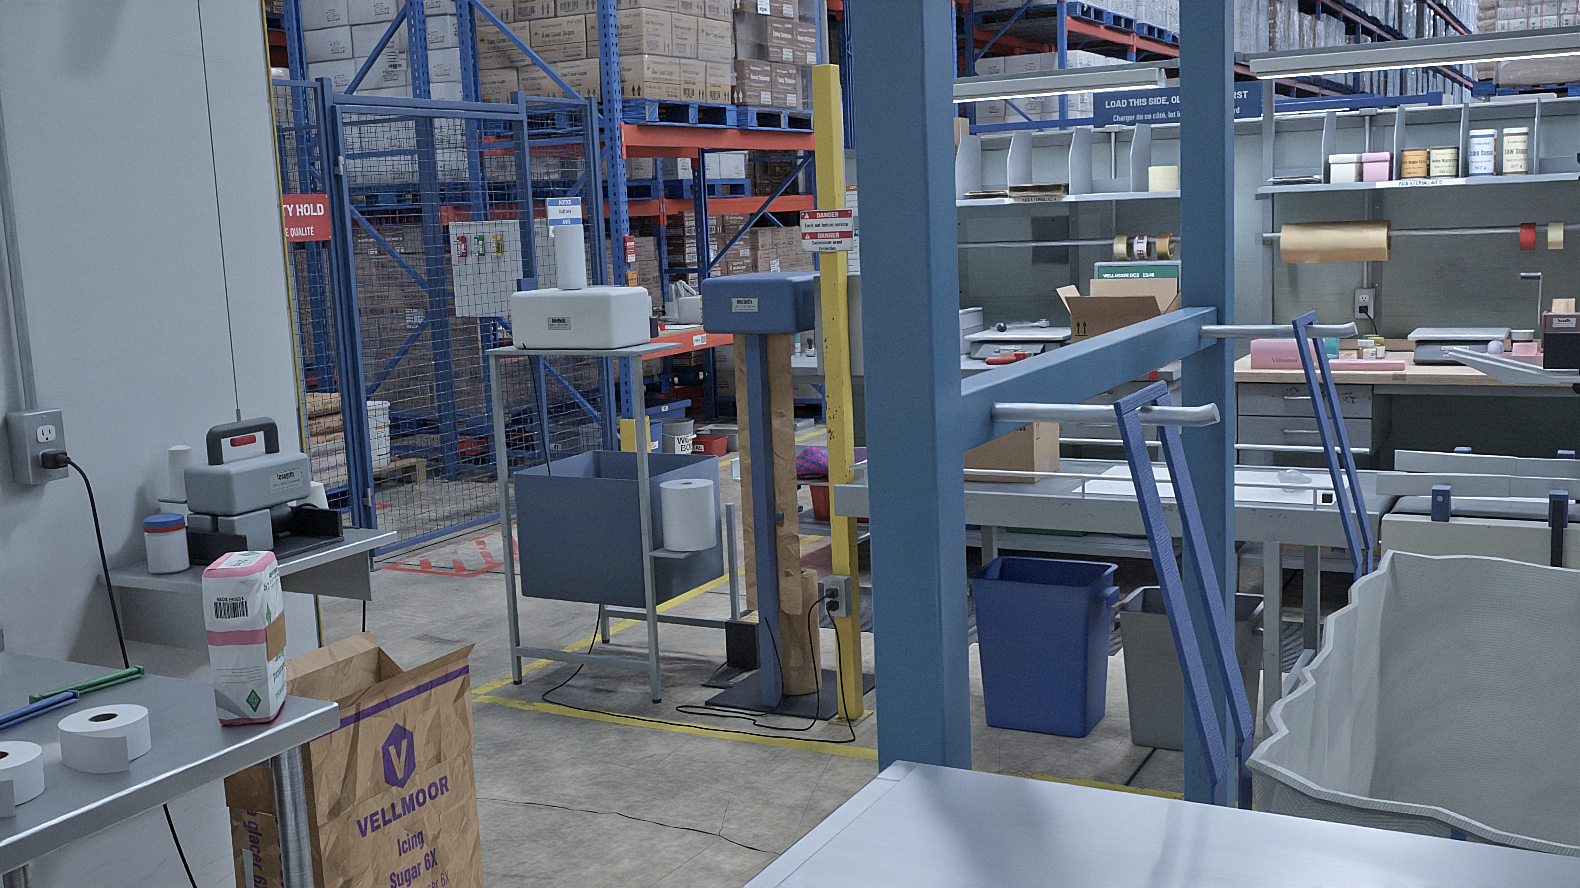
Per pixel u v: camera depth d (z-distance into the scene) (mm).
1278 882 884
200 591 2530
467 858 2723
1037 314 6662
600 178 8470
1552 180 5320
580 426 9233
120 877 2712
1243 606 4377
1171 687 4247
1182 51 2014
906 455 1186
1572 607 1850
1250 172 6150
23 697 2217
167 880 2802
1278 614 3857
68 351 2588
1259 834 951
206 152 2828
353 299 6793
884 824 992
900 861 935
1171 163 6292
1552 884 866
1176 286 5864
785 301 4505
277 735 2031
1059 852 938
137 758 1936
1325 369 1932
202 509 2679
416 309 9631
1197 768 2153
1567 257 5663
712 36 9228
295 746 2062
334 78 9660
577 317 4819
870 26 1146
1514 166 5409
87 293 2616
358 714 2480
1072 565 4604
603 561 4947
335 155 6709
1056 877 904
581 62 8796
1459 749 1938
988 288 6749
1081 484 4278
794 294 4508
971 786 1049
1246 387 5504
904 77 1139
